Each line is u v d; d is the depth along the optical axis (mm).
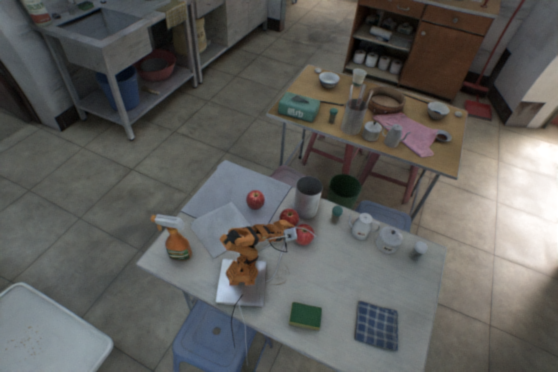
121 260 1975
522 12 2944
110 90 2451
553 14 2703
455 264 2077
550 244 2213
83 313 1754
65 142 2615
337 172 2554
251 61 3587
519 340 1786
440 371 1660
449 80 3086
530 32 2871
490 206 2409
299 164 2590
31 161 2461
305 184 1343
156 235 2101
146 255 1210
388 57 3439
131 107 2627
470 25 2715
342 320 1094
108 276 1903
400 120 1813
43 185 2315
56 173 2396
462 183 2547
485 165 2697
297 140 2777
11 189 2276
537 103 2886
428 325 1095
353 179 2234
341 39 4049
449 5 2688
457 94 3382
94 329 990
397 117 1818
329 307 1120
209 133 2775
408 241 1311
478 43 2775
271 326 1069
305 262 1225
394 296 1158
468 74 3454
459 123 1842
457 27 2766
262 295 1116
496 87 3238
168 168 2487
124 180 2387
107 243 2044
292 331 1062
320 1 4844
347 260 1241
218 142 2708
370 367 1002
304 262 1225
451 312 1869
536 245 2201
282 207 1388
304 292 1150
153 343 1680
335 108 1737
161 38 3345
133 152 2579
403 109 1899
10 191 2264
